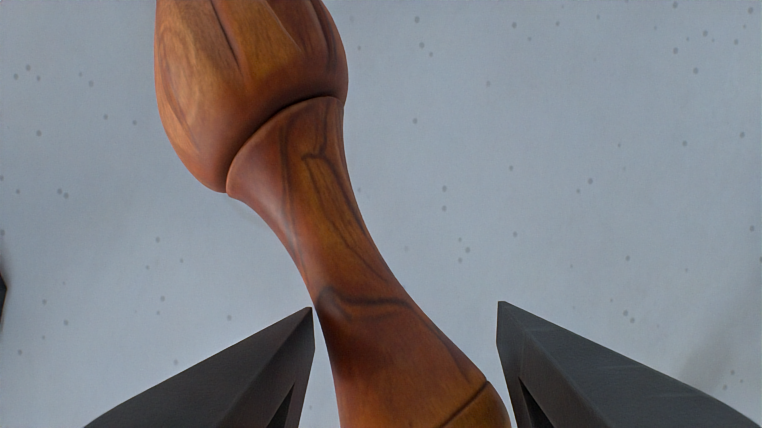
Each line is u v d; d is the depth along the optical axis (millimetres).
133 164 310
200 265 315
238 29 132
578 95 301
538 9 297
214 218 312
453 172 307
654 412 85
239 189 145
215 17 136
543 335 117
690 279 310
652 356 315
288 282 315
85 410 325
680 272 310
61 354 322
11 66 305
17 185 312
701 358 315
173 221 312
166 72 138
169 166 309
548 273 312
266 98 134
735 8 295
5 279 318
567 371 101
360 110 304
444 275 313
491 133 304
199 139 137
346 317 136
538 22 298
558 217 308
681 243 308
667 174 305
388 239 311
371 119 305
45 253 316
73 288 317
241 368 107
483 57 300
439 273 313
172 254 314
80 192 312
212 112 134
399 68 302
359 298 136
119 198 312
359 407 130
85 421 326
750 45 297
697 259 309
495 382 319
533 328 122
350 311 136
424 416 124
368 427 128
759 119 301
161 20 142
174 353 320
